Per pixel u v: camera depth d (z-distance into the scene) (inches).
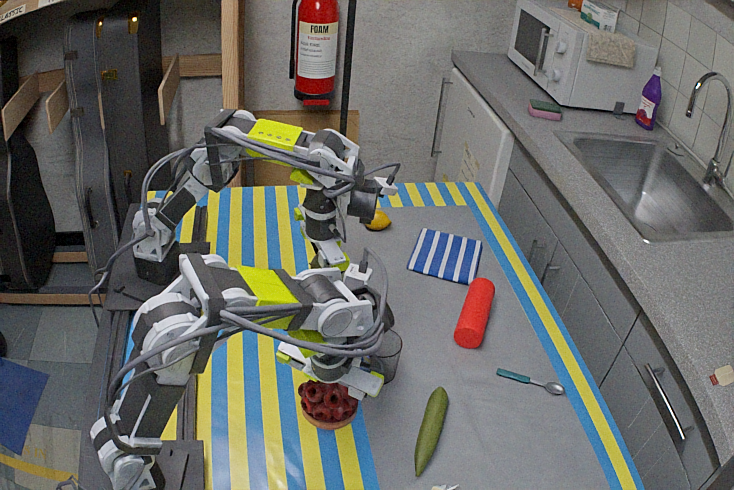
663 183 60.97
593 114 65.77
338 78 81.83
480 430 35.46
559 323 44.38
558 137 58.15
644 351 40.59
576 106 65.46
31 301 76.99
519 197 64.41
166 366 21.34
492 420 36.11
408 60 81.71
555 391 38.33
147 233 37.96
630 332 42.79
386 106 85.91
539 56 66.29
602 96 65.01
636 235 44.23
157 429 23.78
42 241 78.59
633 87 64.70
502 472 32.73
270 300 23.52
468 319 41.00
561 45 61.71
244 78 79.31
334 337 28.31
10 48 57.98
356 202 35.64
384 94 84.60
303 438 34.09
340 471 32.34
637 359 41.53
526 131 58.65
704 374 31.31
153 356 21.49
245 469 31.72
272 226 51.97
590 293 49.42
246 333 40.98
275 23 74.98
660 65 65.07
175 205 37.38
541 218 59.10
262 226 51.85
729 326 35.28
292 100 82.80
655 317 37.20
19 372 66.79
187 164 35.24
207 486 30.33
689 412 33.61
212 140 33.14
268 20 74.52
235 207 53.98
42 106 74.54
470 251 50.69
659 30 63.54
